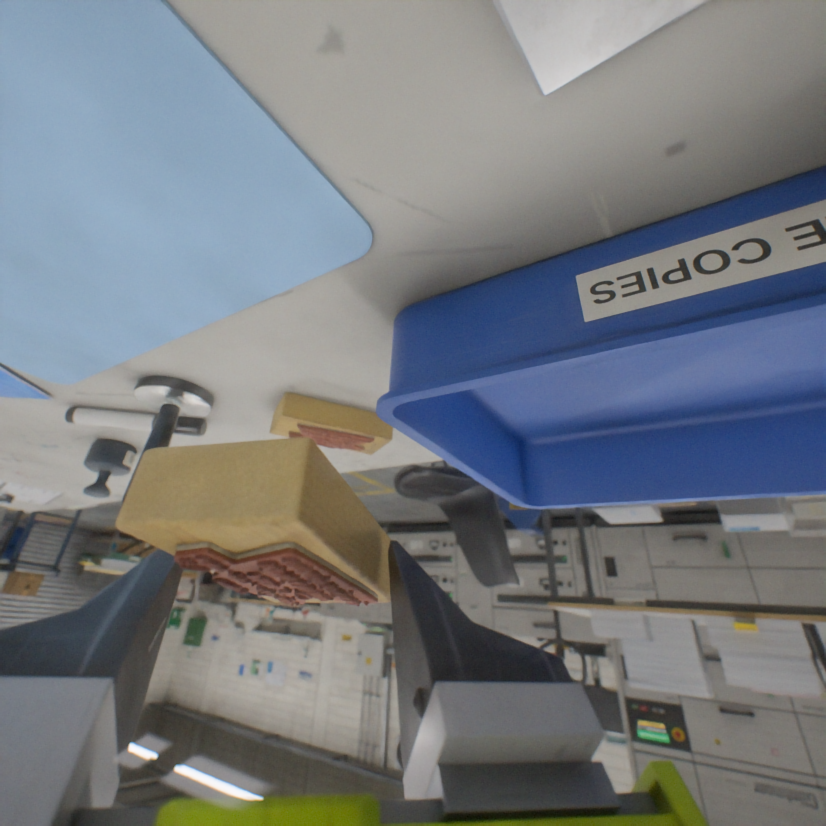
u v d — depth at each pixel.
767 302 0.156
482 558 2.054
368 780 5.893
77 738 0.085
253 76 0.160
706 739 3.021
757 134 0.163
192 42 0.150
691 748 3.041
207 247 0.234
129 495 0.119
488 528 2.050
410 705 0.121
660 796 0.106
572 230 0.208
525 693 0.107
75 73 0.162
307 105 0.167
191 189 0.203
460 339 0.225
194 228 0.223
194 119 0.173
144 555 6.893
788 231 0.163
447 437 0.293
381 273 0.244
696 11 0.133
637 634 1.914
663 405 0.339
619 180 0.184
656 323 0.174
